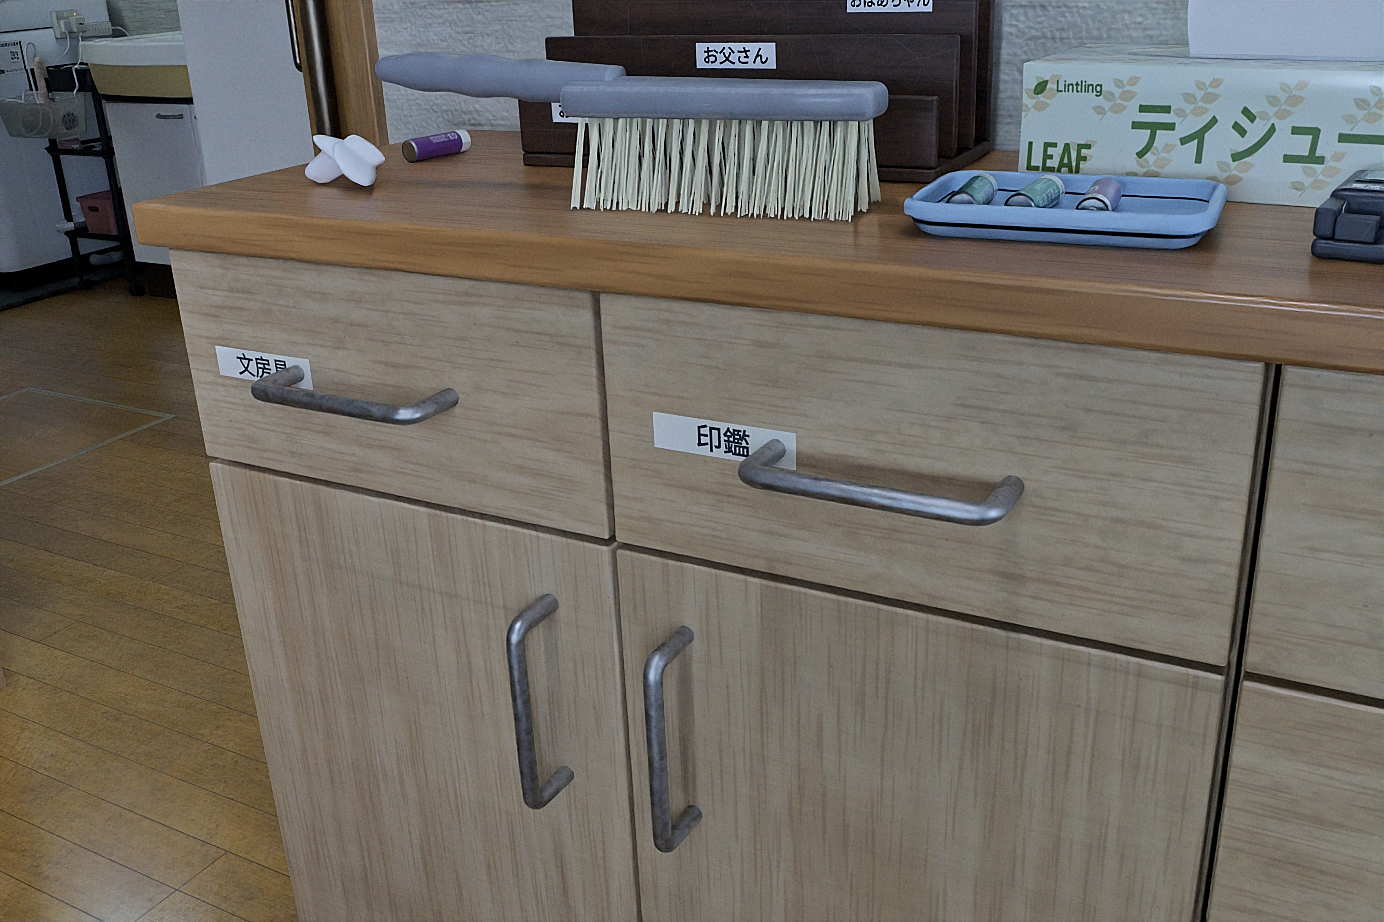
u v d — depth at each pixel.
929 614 0.593
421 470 0.718
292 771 0.878
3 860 1.532
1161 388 0.505
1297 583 0.505
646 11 0.799
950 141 0.708
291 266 0.712
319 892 0.914
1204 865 0.587
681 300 0.598
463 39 0.949
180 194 0.758
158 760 1.716
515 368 0.660
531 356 0.652
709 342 0.598
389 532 0.748
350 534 0.765
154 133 3.802
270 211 0.694
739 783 0.683
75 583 2.218
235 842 1.551
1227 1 0.645
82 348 3.580
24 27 4.016
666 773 0.659
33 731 1.791
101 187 4.345
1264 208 0.602
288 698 0.851
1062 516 0.543
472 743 0.777
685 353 0.607
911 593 0.592
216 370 0.773
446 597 0.743
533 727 0.746
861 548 0.597
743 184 0.625
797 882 0.688
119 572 2.252
